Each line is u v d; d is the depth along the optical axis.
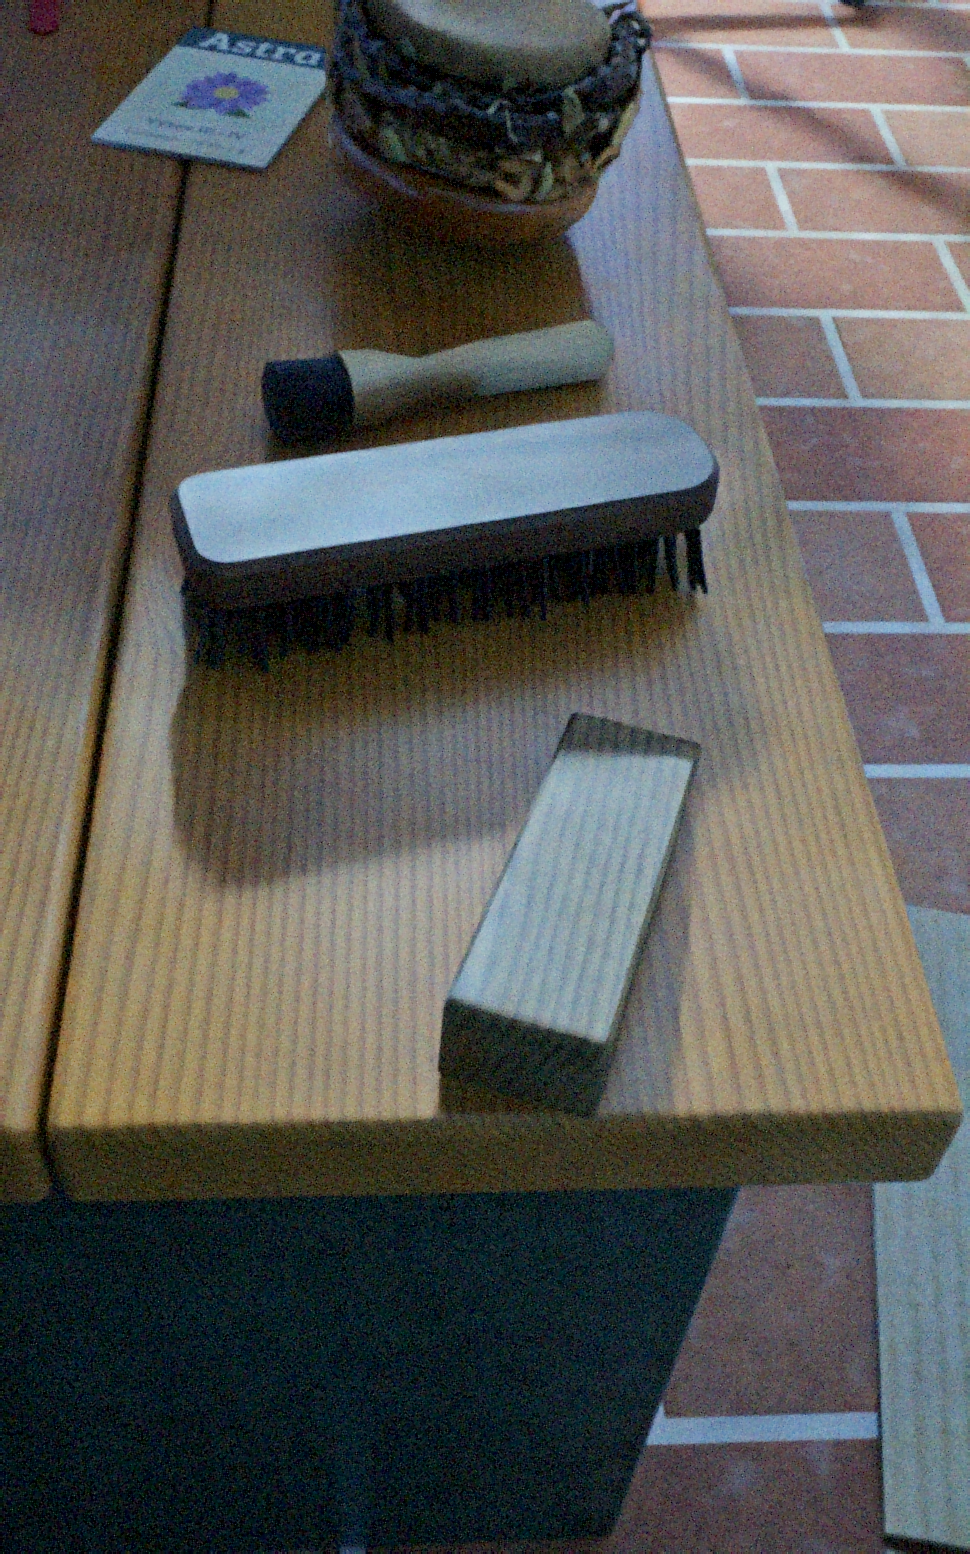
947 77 1.881
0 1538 0.697
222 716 0.459
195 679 0.468
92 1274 0.507
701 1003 0.400
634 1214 0.497
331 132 0.615
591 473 0.482
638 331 0.611
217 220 0.650
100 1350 0.551
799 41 1.925
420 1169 0.385
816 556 1.255
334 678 0.472
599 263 0.644
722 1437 0.784
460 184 0.595
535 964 0.374
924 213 1.649
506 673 0.478
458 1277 0.524
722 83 1.832
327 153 0.694
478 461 0.483
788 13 1.982
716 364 0.599
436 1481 0.673
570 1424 0.631
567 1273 0.526
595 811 0.426
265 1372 0.574
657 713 0.470
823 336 1.476
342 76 0.609
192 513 0.458
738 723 0.469
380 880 0.421
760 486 0.549
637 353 0.601
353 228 0.652
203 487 0.466
